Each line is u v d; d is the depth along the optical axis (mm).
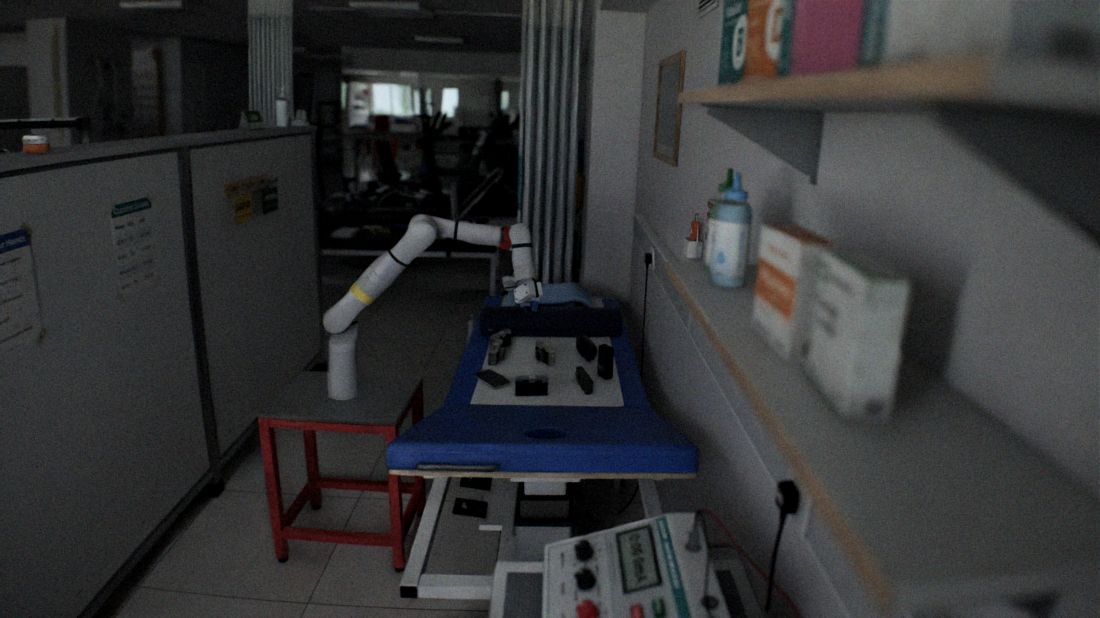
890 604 343
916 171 722
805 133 999
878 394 542
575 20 3498
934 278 679
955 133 378
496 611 950
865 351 534
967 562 363
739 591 1020
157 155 1971
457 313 4804
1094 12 317
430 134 6640
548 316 2627
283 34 3279
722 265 961
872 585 363
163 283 2033
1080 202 394
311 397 2086
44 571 1398
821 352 613
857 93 416
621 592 897
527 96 3507
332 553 2147
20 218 1381
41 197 1454
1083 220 397
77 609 1511
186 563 1997
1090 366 455
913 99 395
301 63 13411
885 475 463
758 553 1205
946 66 315
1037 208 523
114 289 1771
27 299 1408
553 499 1830
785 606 1047
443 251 4883
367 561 2125
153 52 8579
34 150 1459
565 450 1318
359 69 10679
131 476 1837
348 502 2449
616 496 1716
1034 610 468
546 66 3505
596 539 1026
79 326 1613
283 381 3061
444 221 2052
